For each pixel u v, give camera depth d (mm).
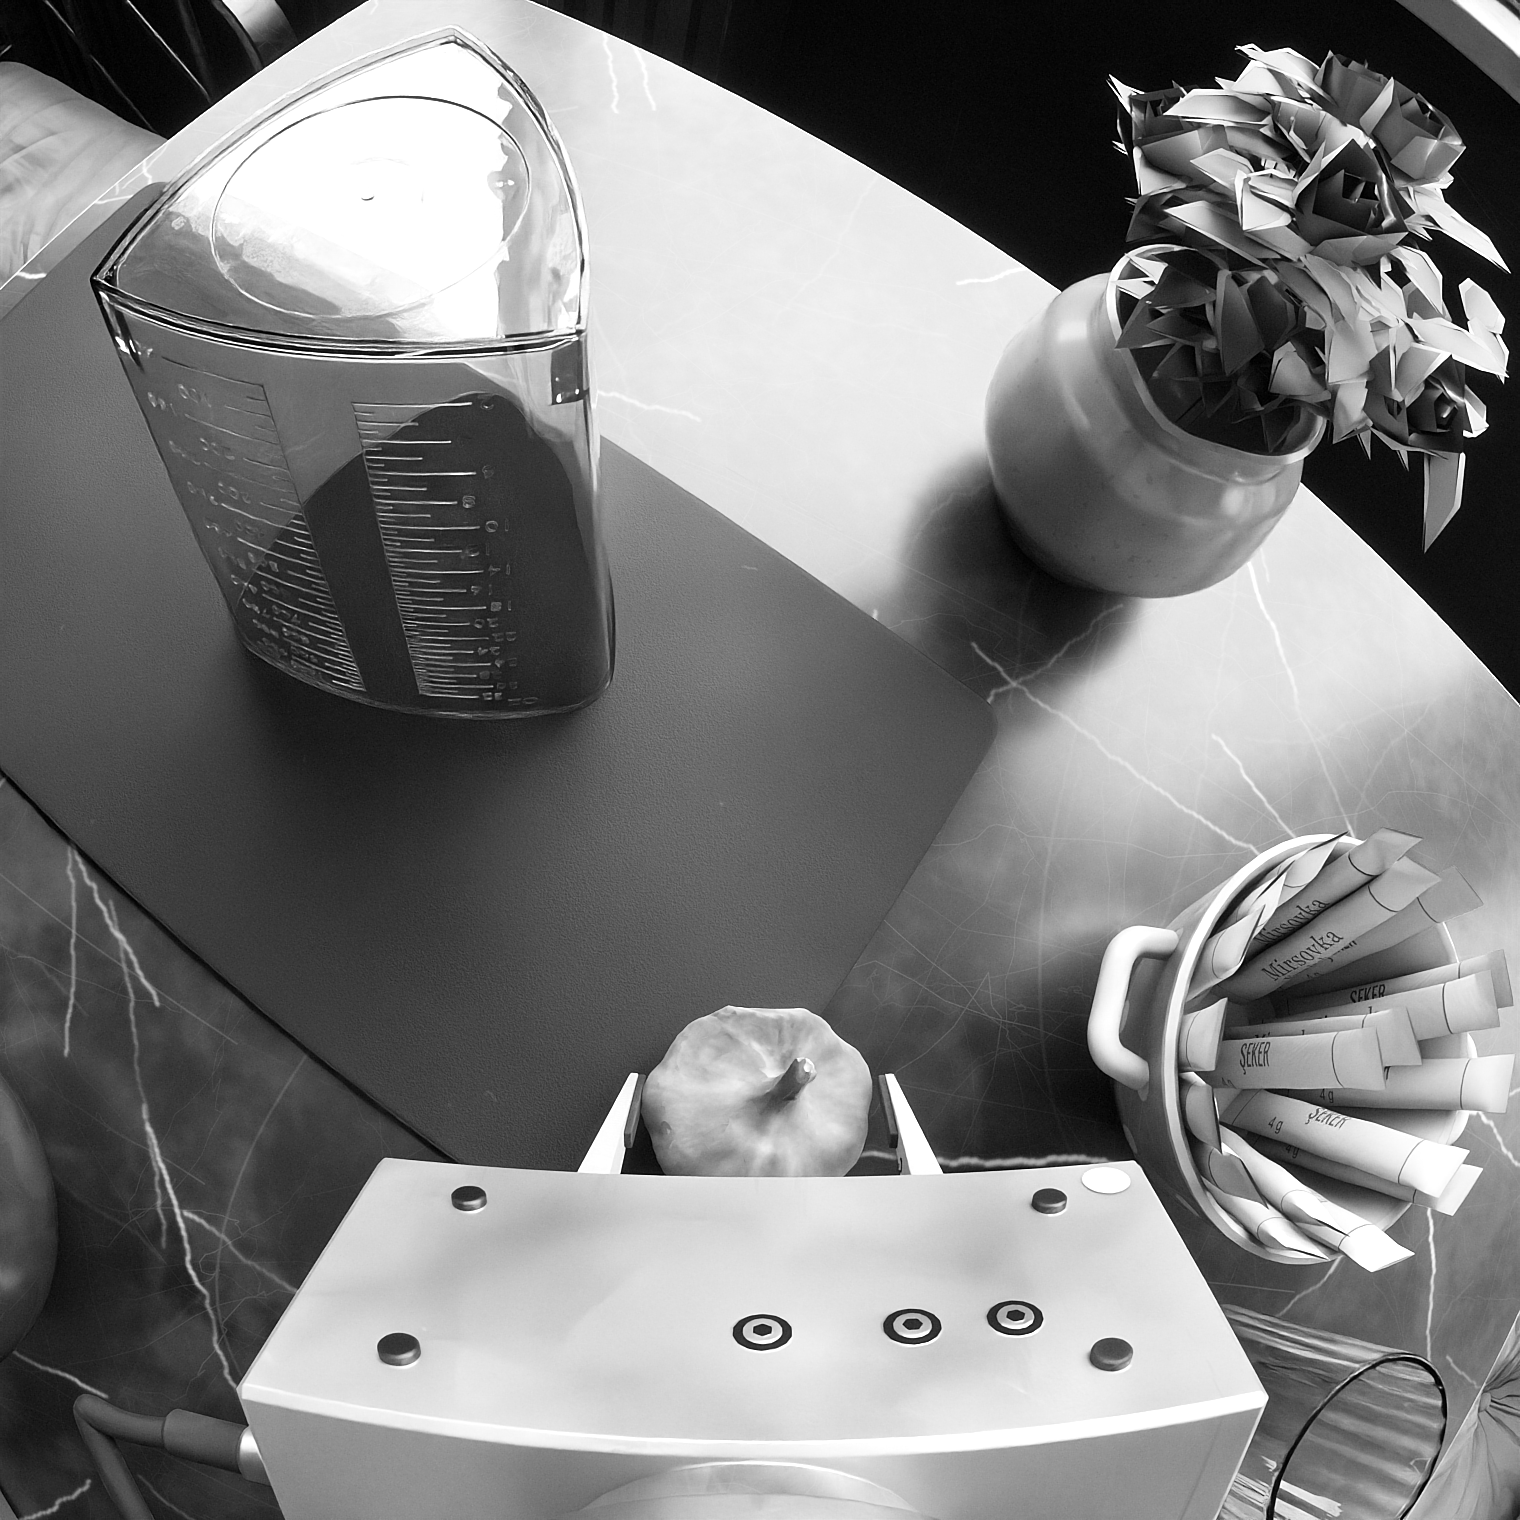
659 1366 128
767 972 297
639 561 323
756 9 582
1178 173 193
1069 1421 110
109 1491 131
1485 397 582
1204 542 270
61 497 306
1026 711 329
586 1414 118
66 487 307
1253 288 197
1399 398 176
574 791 303
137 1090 269
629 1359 129
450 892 292
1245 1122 285
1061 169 669
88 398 316
